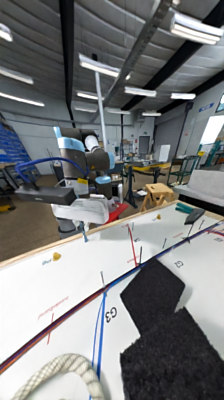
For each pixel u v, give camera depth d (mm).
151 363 161
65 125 6163
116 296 236
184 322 184
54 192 194
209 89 5703
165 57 3907
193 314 214
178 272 274
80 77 4351
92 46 3387
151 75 4561
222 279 263
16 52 3712
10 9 2888
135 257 314
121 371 158
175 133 7340
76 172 262
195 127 4088
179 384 147
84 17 2846
